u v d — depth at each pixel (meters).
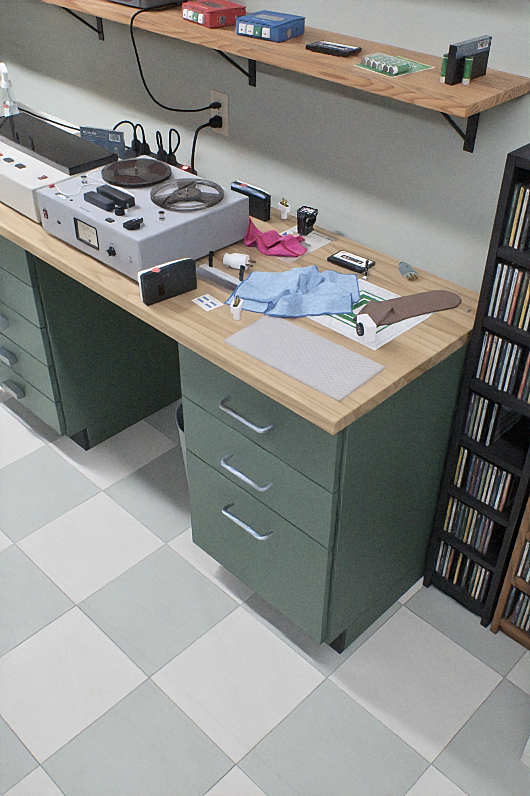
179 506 2.369
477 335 1.640
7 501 2.380
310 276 1.786
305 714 1.838
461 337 1.657
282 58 1.616
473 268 1.799
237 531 1.917
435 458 1.850
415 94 1.432
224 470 1.833
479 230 1.744
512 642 1.999
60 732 1.798
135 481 2.453
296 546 1.752
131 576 2.156
